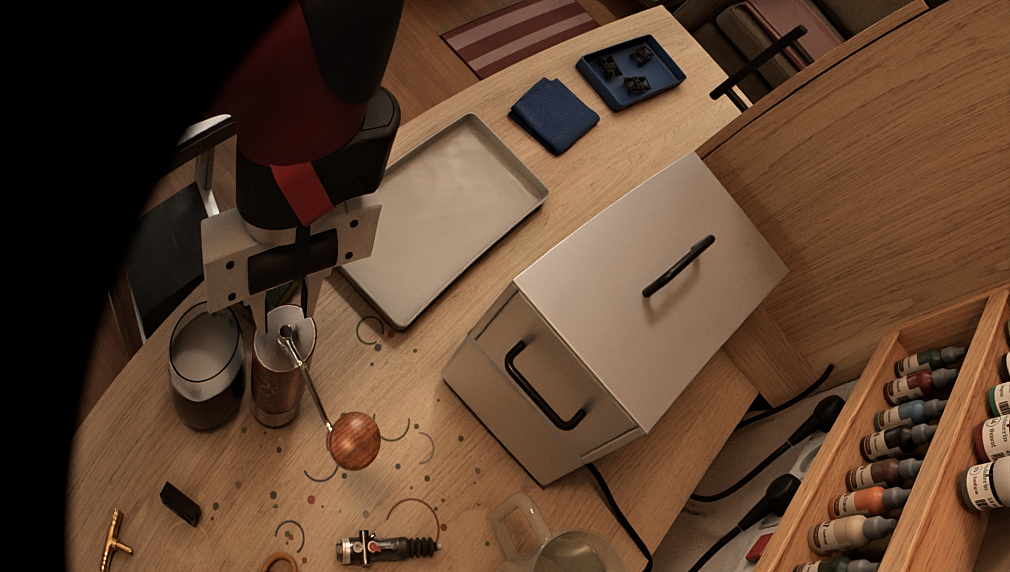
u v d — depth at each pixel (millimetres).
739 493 855
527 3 1579
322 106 203
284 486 493
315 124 210
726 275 631
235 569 446
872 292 756
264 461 477
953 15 466
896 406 626
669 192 590
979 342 552
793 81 576
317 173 243
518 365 547
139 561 363
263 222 247
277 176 220
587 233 520
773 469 840
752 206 718
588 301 517
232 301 288
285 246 288
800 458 706
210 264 245
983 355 533
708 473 972
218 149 900
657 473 819
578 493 738
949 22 473
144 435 371
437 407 622
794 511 549
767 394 954
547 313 489
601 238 530
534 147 721
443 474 622
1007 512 507
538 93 712
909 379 634
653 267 568
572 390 543
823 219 701
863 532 524
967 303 622
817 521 567
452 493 628
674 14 1765
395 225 583
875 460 617
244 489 459
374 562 558
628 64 836
